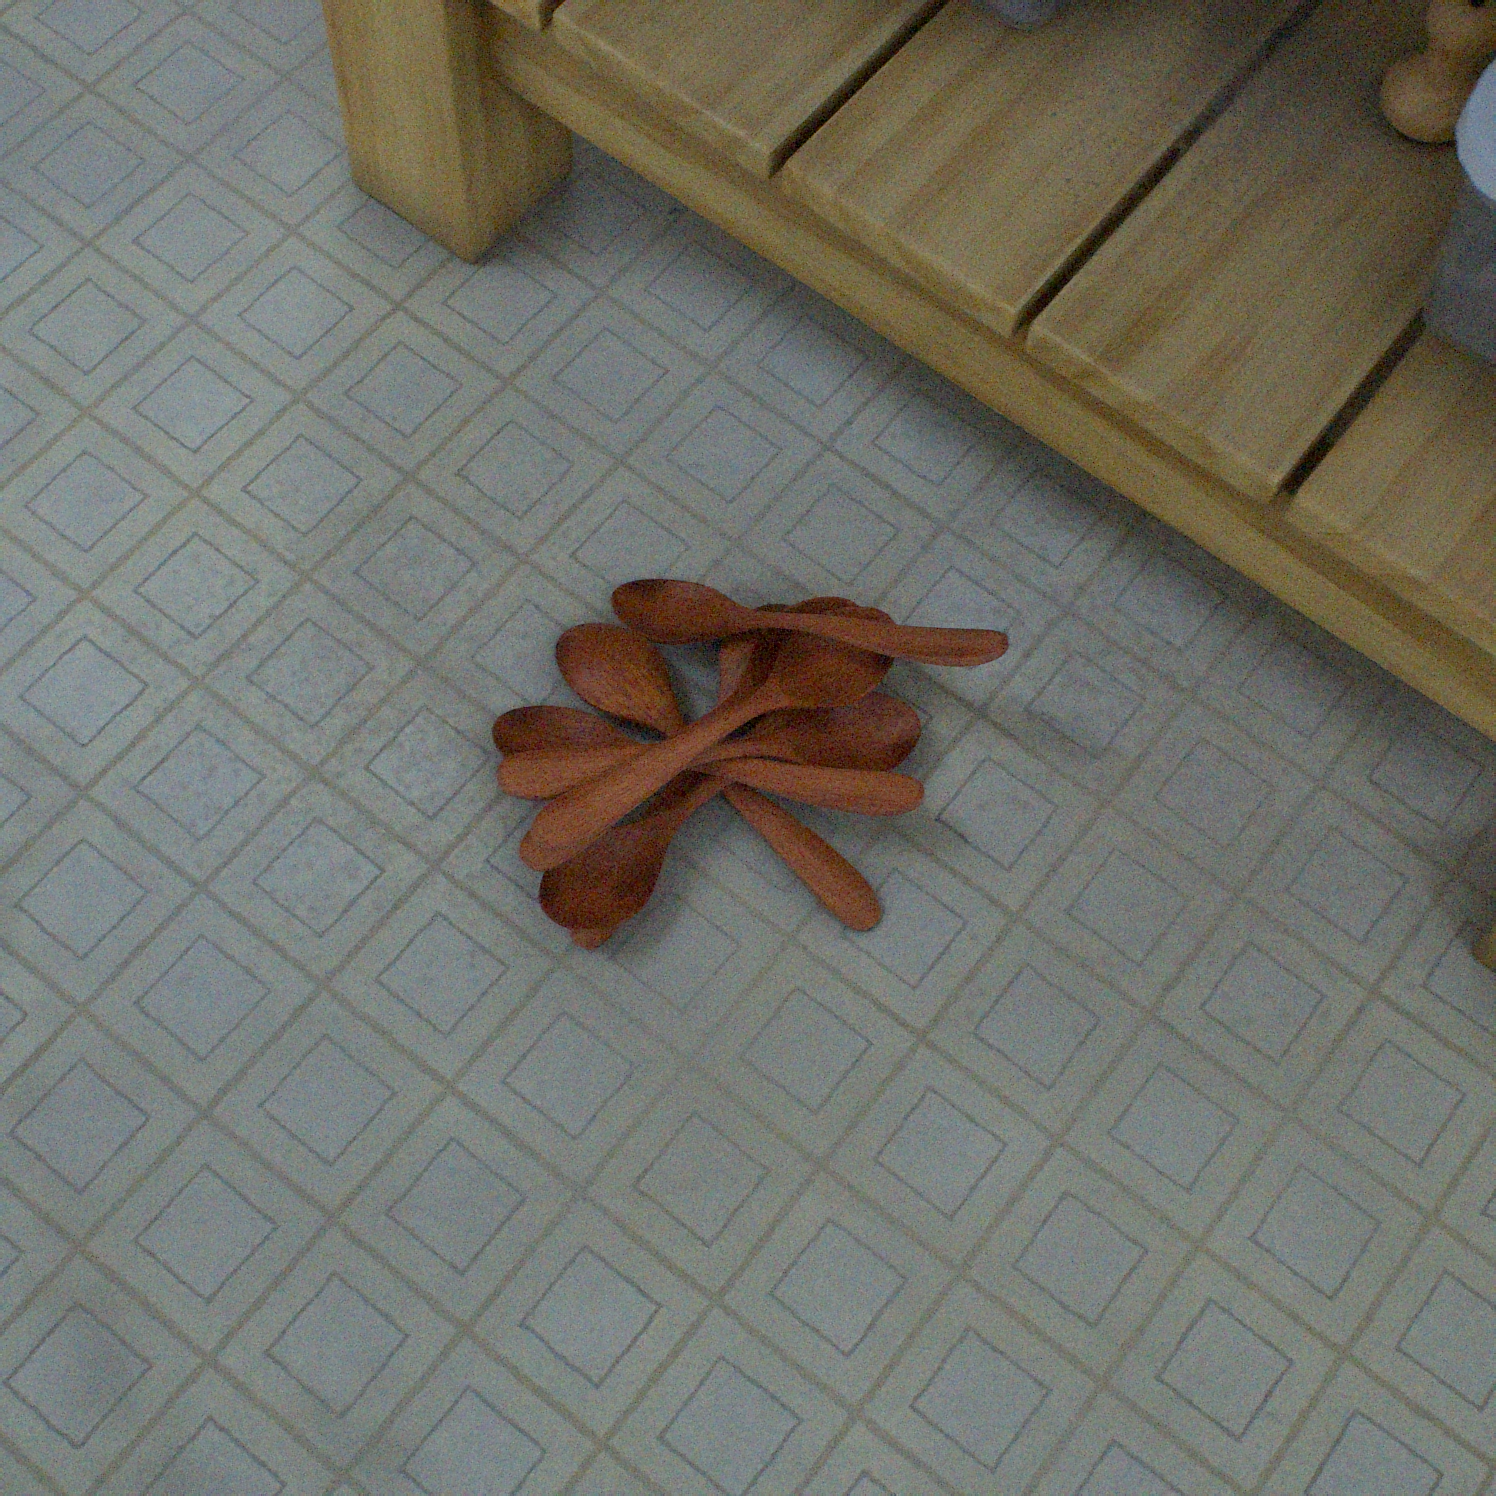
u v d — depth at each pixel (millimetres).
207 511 1049
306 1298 893
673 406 1091
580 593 1042
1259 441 850
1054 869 994
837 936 974
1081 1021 963
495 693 1016
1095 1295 912
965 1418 887
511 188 1103
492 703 1014
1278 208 901
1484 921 995
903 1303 906
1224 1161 940
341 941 960
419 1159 920
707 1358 891
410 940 962
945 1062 952
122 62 1165
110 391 1076
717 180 962
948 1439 883
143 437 1065
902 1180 928
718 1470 873
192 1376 877
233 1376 878
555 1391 882
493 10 978
